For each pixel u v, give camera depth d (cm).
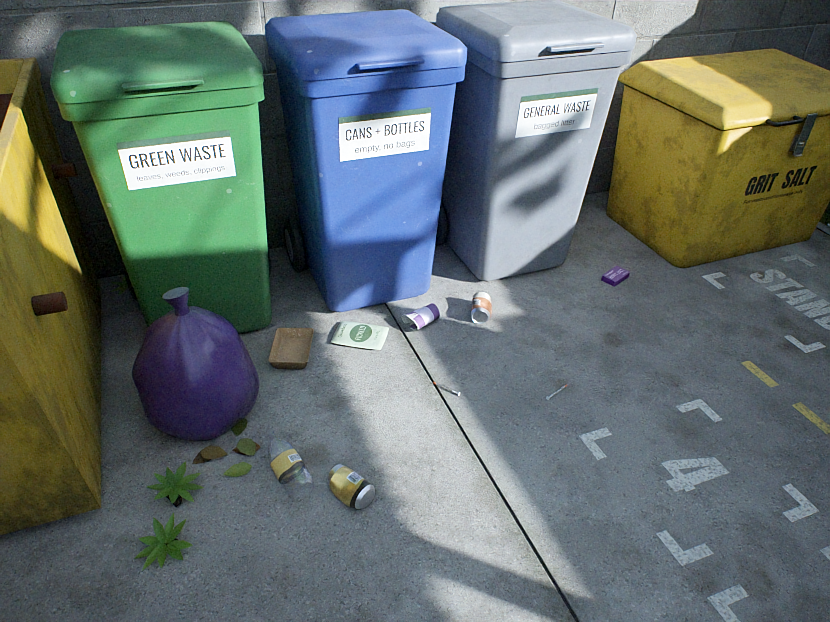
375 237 203.2
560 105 197.6
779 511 157.6
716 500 159.9
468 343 208.3
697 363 202.2
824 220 280.8
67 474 134.4
